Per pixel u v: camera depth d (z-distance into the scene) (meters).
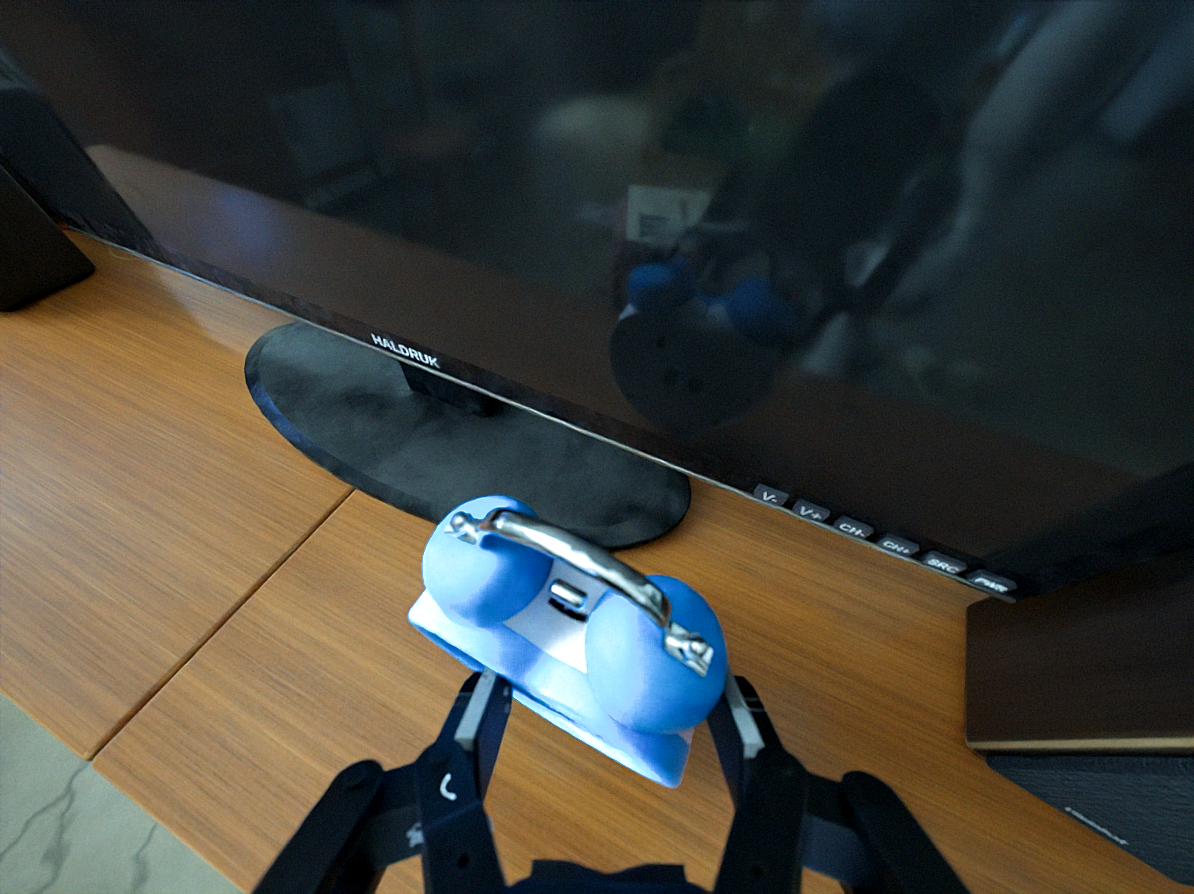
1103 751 0.162
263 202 0.217
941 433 0.150
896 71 0.093
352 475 0.286
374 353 0.359
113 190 0.273
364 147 0.166
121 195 0.273
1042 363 0.121
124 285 0.423
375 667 0.225
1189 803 0.148
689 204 0.131
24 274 0.383
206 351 0.371
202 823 0.183
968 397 0.137
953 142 0.097
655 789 0.201
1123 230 0.095
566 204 0.148
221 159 0.207
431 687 0.221
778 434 0.182
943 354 0.131
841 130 0.104
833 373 0.151
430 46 0.130
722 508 0.304
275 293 0.280
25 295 0.387
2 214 0.362
